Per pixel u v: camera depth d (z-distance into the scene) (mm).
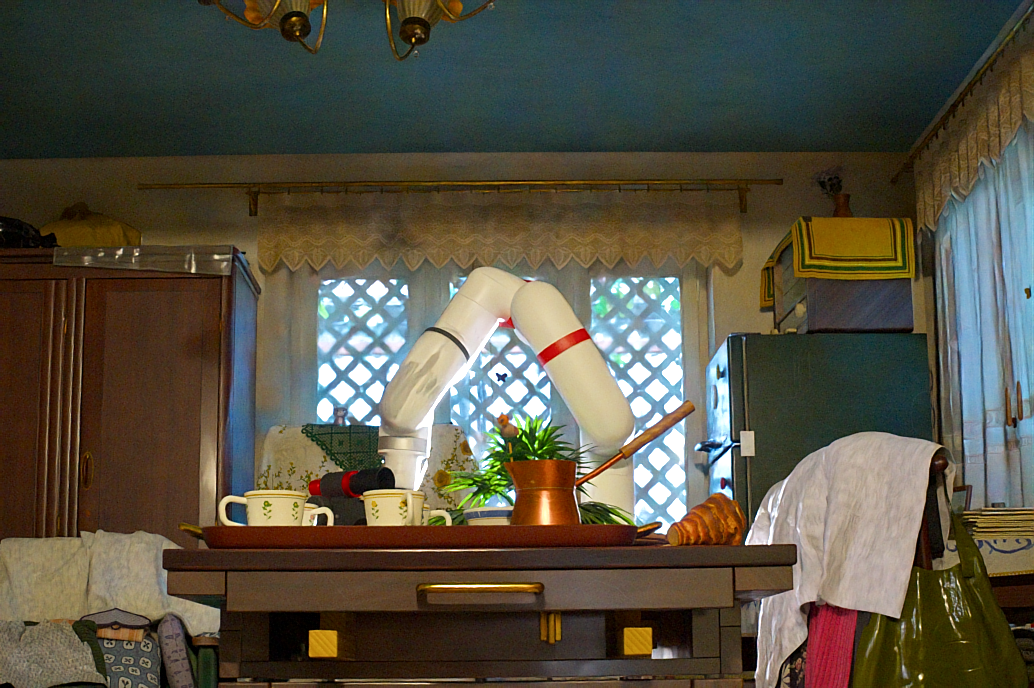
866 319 5551
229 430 5483
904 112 5839
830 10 4935
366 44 5190
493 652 1708
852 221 5624
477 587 1570
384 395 2528
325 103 5720
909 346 5521
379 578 1610
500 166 6303
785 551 1611
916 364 5509
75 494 5419
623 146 6215
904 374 5502
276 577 1609
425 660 1706
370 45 5199
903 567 2952
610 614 1800
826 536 3020
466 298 2591
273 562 1606
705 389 6304
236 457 5597
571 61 5353
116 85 5506
